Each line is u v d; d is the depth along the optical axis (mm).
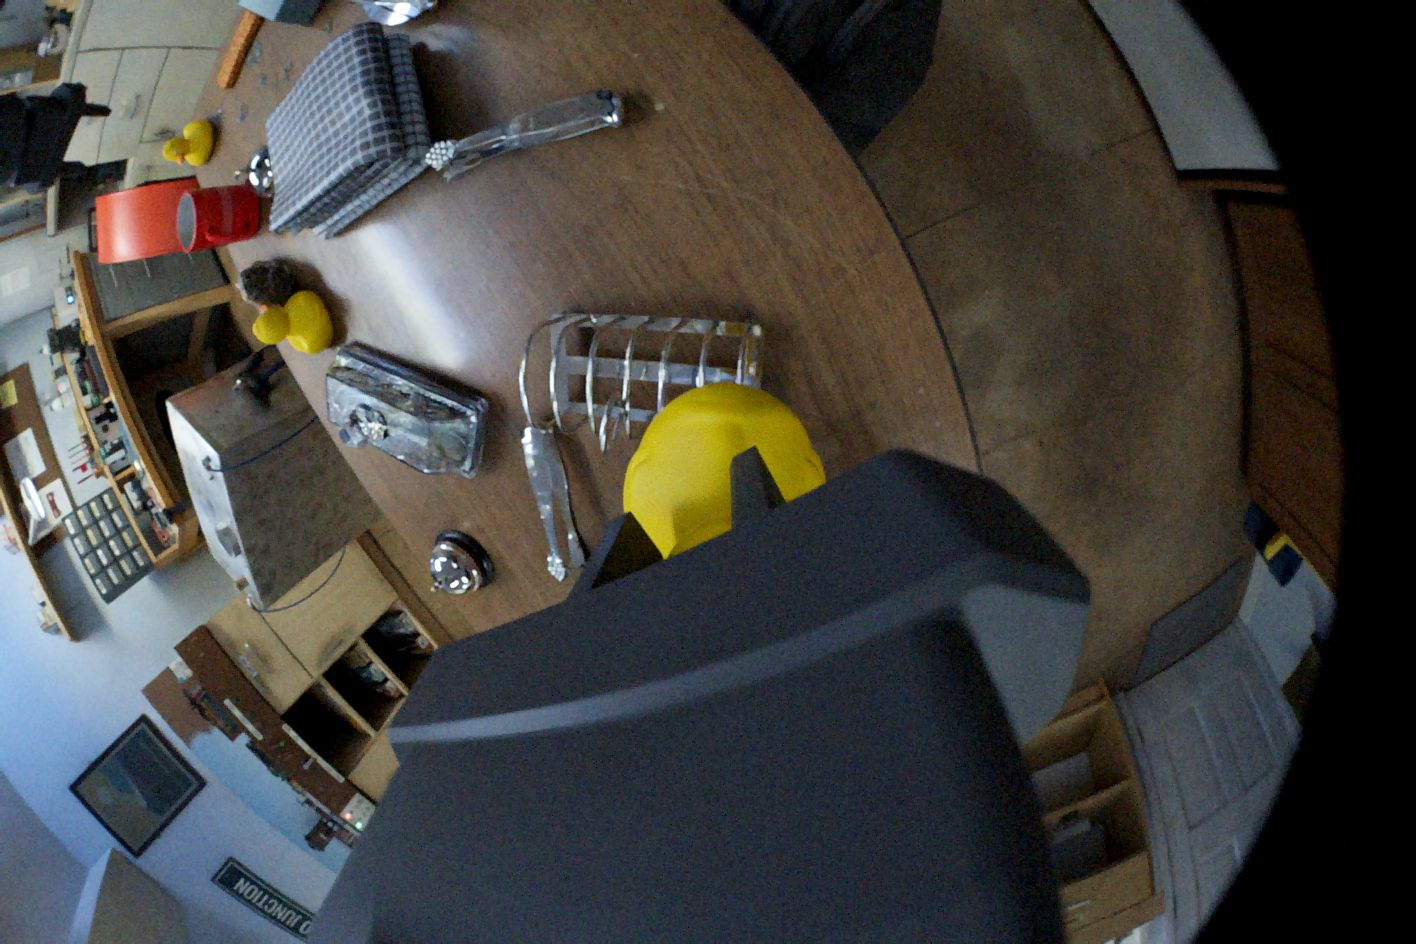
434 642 1988
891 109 445
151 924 482
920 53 350
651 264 276
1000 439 732
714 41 178
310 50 262
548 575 462
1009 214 506
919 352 224
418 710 66
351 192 283
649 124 227
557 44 212
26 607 835
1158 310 328
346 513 958
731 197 233
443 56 240
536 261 307
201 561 1682
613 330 311
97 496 1115
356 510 993
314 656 1505
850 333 241
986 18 262
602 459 367
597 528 404
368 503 1031
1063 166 361
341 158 243
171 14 439
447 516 485
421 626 1970
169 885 801
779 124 195
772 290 252
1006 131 409
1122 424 507
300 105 237
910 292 210
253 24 244
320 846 1390
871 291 222
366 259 366
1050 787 764
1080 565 694
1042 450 676
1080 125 270
